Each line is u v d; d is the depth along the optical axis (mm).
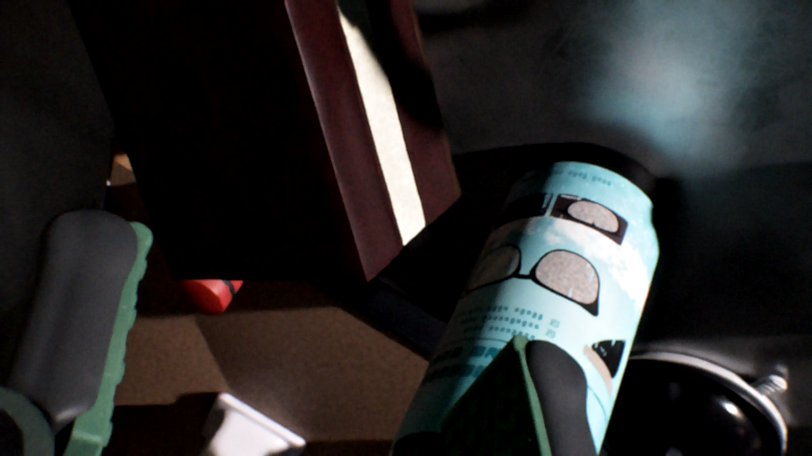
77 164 328
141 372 399
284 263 188
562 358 146
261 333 336
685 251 246
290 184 177
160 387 402
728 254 241
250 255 192
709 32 200
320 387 346
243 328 339
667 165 229
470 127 245
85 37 187
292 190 178
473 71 232
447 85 238
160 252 326
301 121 169
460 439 152
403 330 301
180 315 351
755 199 226
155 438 443
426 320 301
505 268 208
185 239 199
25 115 320
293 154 173
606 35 210
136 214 315
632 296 212
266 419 379
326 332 318
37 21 283
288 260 187
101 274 115
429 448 180
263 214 184
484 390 148
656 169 231
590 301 201
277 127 173
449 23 224
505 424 141
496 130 242
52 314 109
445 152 203
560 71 222
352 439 364
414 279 300
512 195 232
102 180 329
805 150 211
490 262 213
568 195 219
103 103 298
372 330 306
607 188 221
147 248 124
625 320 207
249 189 183
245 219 187
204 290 244
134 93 187
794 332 251
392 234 185
